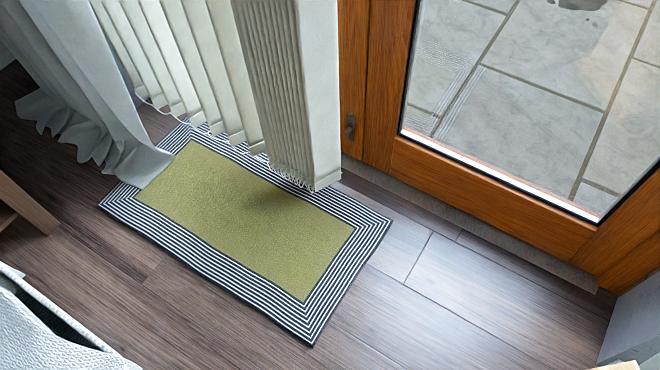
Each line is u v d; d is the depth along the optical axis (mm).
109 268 1351
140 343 1237
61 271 1351
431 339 1219
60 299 1307
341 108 1345
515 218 1282
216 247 1367
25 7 1090
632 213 1035
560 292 1274
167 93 1469
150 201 1456
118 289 1317
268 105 1175
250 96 1260
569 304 1256
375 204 1434
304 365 1195
